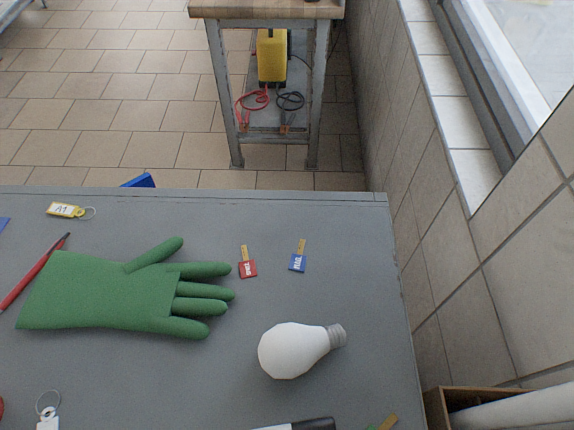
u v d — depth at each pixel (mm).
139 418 379
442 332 821
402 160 1158
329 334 397
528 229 528
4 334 433
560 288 464
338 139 1919
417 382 396
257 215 532
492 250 622
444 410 424
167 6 2834
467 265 710
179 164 1826
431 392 461
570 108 454
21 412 384
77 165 1830
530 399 307
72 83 2245
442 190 839
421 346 952
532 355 515
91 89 2207
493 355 613
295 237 509
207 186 1737
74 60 2397
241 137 1648
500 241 599
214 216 532
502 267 592
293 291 461
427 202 931
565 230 457
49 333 433
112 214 537
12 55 2440
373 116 1608
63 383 400
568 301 450
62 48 2486
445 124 863
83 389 397
